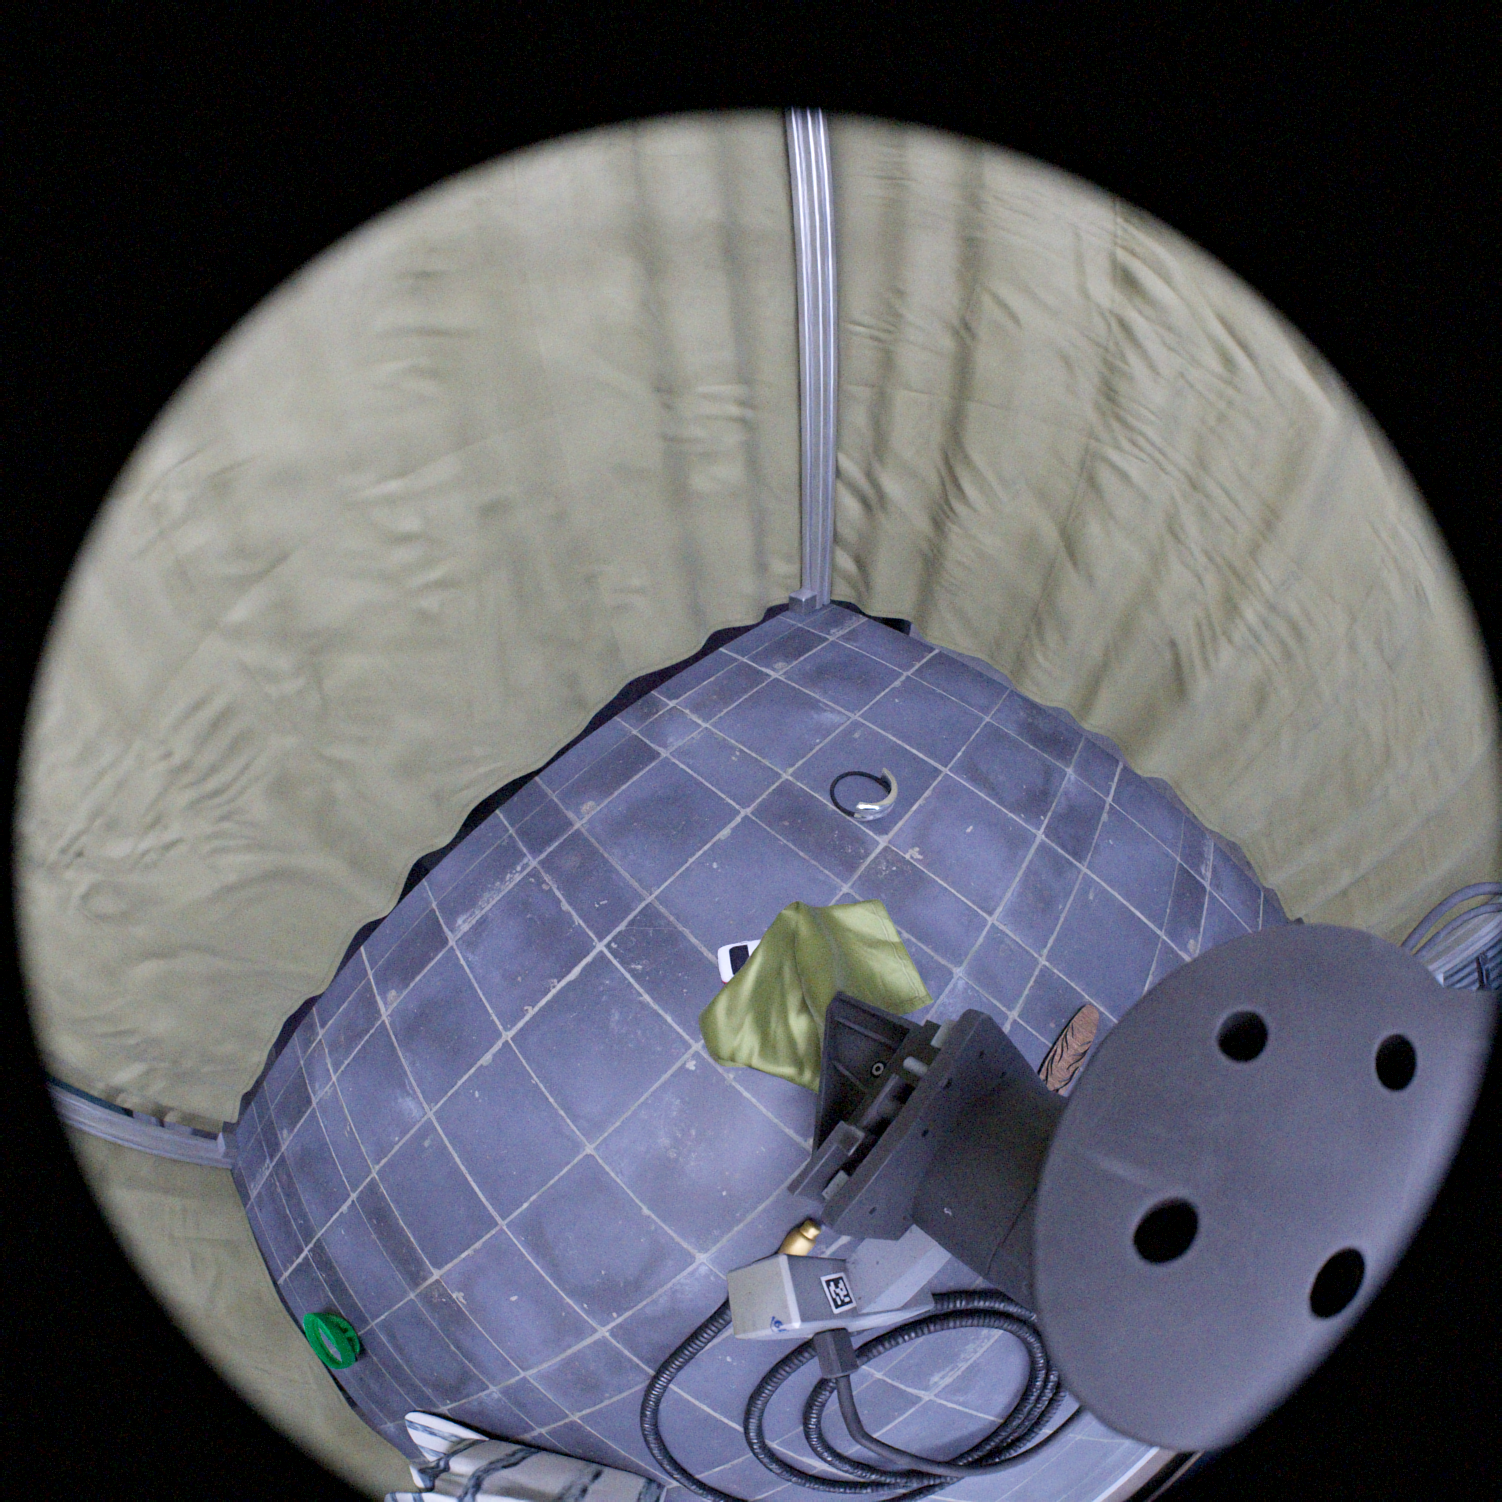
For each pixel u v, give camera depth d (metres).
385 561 0.176
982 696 0.433
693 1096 0.254
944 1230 0.083
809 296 0.168
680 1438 0.103
